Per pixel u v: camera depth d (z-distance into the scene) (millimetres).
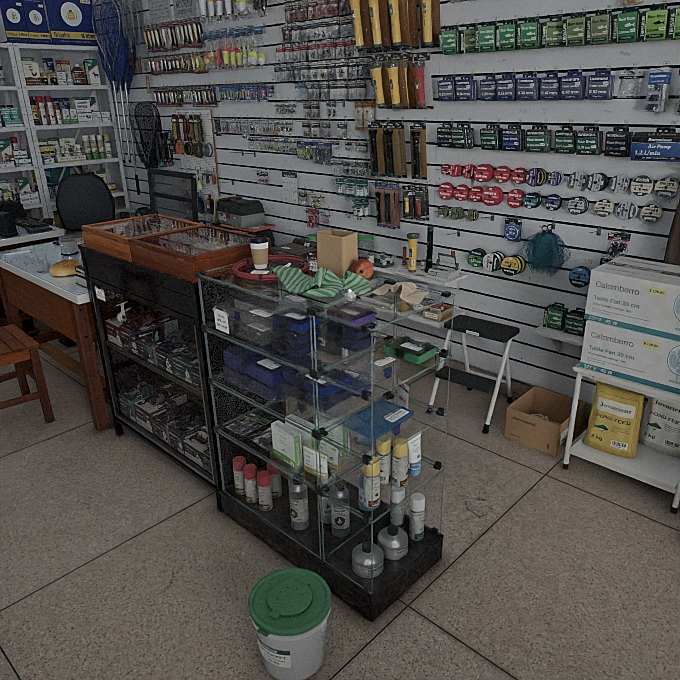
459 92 2925
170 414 2750
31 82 4838
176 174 3301
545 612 1960
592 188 2630
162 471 2740
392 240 3588
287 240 4262
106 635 1911
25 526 2407
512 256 3013
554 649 1830
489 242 3135
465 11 2854
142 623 1952
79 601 2043
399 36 2993
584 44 2501
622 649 1825
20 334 3140
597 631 1888
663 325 2221
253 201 4154
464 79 2896
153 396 2813
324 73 3530
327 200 3867
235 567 2175
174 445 2682
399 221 3491
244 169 4361
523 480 2622
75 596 2063
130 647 1868
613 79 2466
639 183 2517
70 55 5699
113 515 2459
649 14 2268
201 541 2305
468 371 3334
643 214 2544
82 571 2172
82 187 4804
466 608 1982
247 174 4354
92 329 2935
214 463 2377
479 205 3111
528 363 3203
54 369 3795
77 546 2293
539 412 3113
